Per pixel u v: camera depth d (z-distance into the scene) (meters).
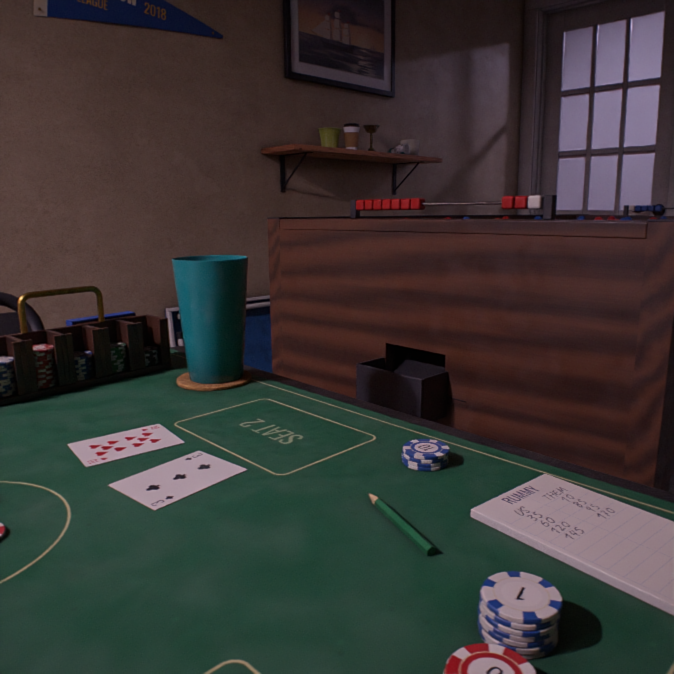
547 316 0.779
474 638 0.290
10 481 0.466
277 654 0.280
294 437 0.558
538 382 0.803
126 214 1.876
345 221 1.023
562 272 0.754
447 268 0.883
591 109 3.205
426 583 0.335
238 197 2.159
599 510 0.402
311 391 0.712
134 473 0.481
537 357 0.798
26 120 1.631
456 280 0.875
